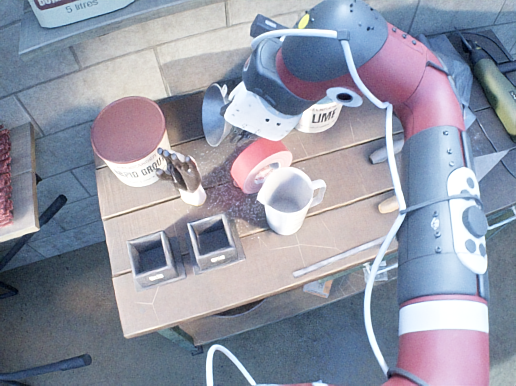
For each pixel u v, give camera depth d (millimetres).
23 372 1308
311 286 1599
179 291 994
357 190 1097
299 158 1138
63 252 1931
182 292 993
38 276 1890
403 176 444
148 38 1034
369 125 1179
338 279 1669
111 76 1104
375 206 1076
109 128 1011
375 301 1825
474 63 1228
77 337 1772
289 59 466
